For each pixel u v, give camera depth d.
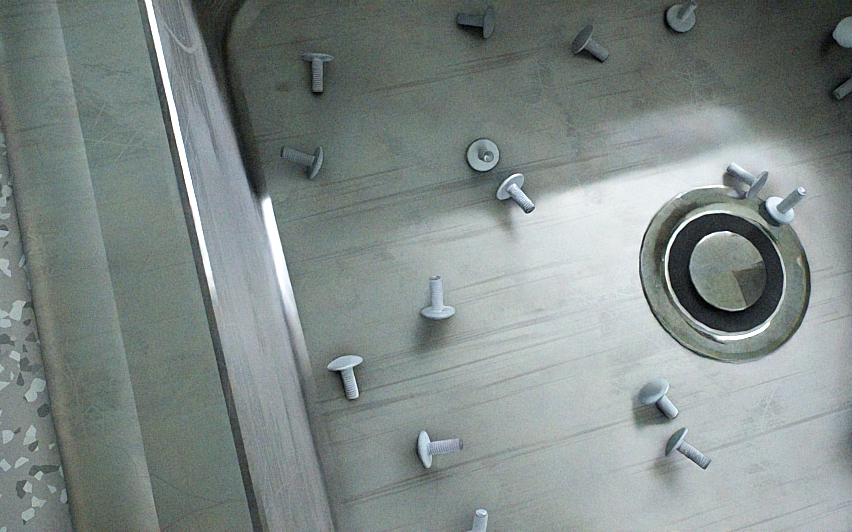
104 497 0.160
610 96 0.393
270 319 0.283
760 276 0.377
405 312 0.354
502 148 0.379
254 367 0.209
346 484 0.334
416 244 0.363
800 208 0.392
